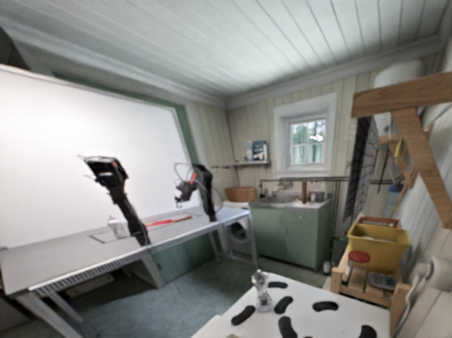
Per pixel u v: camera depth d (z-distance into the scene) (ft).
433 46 4.012
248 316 1.751
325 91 5.454
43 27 3.229
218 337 1.554
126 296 6.170
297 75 5.306
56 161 3.563
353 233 2.791
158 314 5.331
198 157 6.813
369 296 2.113
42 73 3.517
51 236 3.715
